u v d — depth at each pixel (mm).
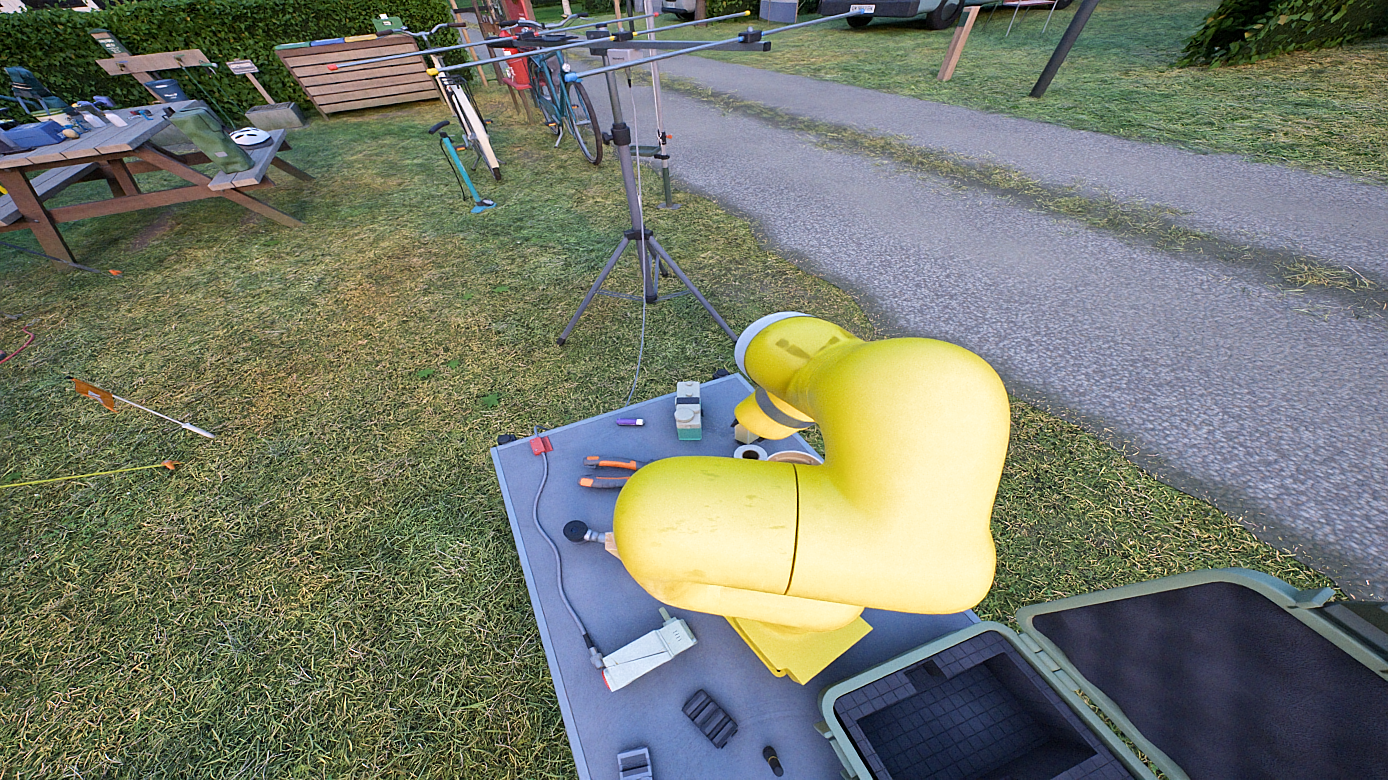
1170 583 336
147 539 1300
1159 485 1207
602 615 563
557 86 3835
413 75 5456
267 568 1207
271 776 882
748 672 507
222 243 2891
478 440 1493
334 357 1885
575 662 526
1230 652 322
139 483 1451
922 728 450
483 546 1208
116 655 1070
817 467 215
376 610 1105
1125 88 4071
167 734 944
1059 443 1327
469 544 1219
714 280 2140
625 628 550
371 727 930
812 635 471
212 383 1819
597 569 607
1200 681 337
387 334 1984
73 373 1930
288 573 1186
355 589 1148
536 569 612
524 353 1824
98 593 1187
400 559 1200
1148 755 374
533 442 769
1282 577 1020
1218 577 312
